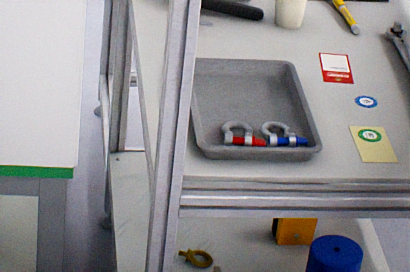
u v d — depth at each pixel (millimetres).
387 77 2171
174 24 1677
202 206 1830
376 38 2312
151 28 2281
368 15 2403
